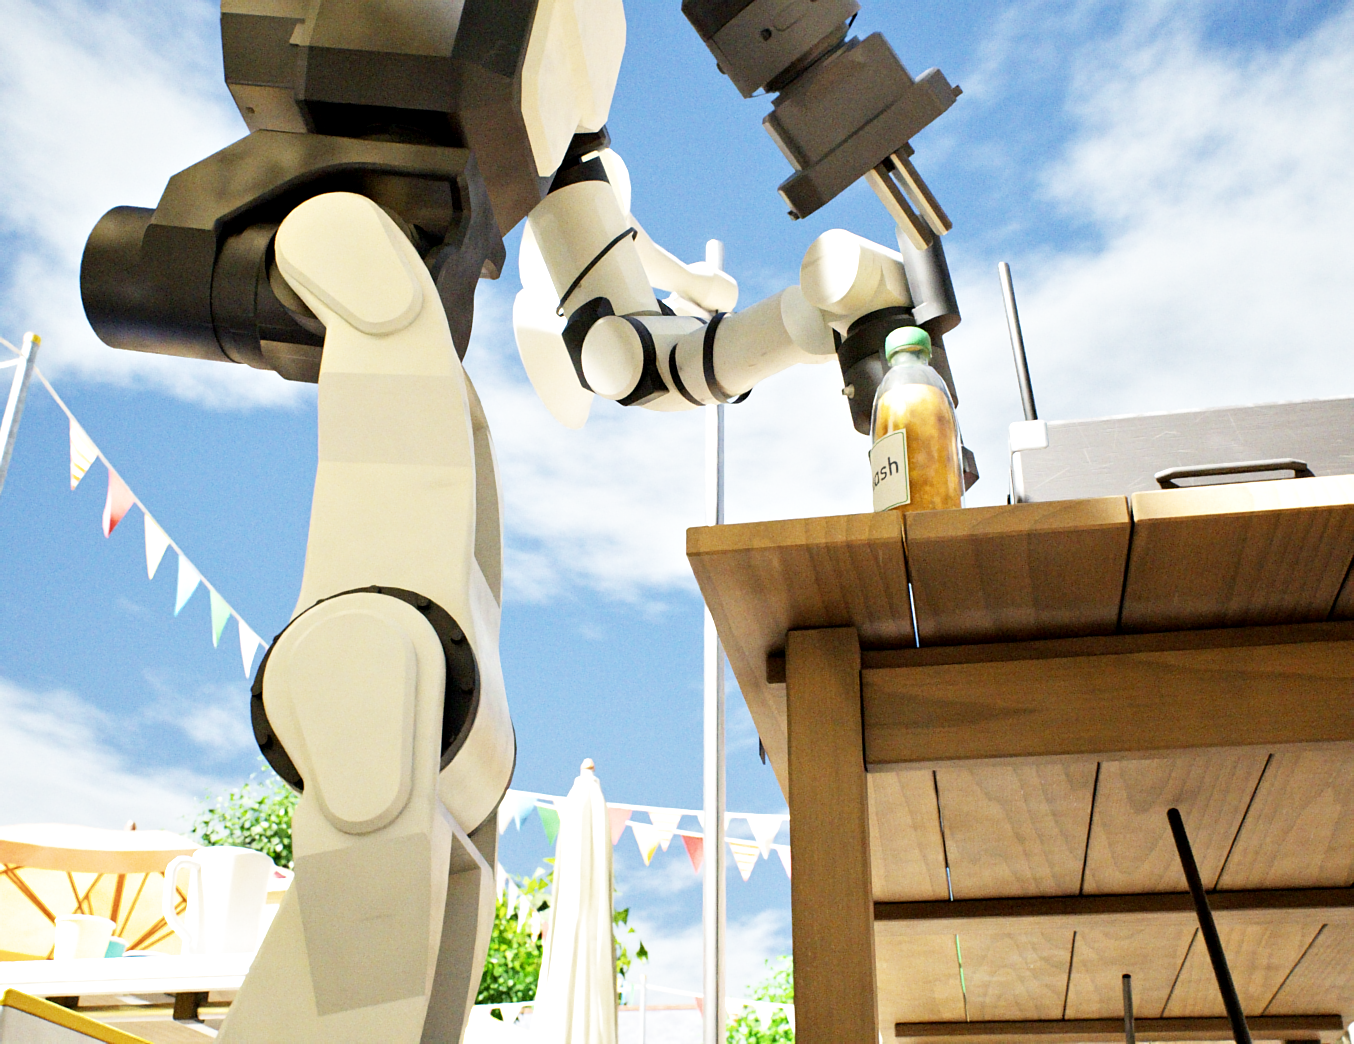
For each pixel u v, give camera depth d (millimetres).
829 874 986
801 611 1052
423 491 1023
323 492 1031
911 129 919
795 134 919
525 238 3199
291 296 1108
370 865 869
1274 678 1002
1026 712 1023
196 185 1158
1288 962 1941
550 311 3416
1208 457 1109
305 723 900
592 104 1323
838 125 919
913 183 939
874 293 1249
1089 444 1132
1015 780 1352
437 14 1159
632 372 1398
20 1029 1601
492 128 1184
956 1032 2304
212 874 2121
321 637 926
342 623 929
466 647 949
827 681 1049
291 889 902
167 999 2148
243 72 1190
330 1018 863
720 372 1376
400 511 1018
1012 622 1063
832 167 921
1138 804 1405
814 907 977
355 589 977
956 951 1921
